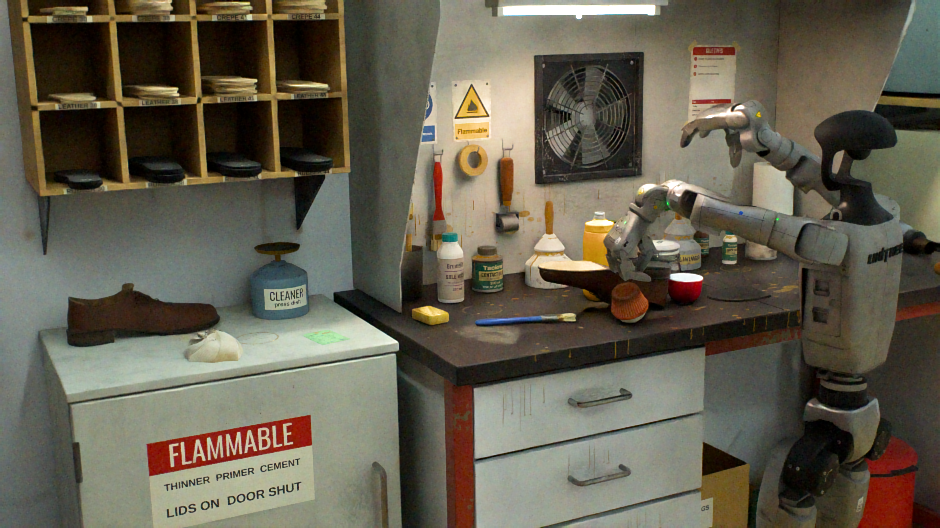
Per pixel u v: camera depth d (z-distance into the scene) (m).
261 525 2.024
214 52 2.269
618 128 2.755
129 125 2.219
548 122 2.680
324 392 2.033
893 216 2.032
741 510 2.693
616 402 2.146
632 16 2.664
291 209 2.436
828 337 1.998
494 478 2.048
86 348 2.074
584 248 2.351
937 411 2.899
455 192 2.532
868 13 2.603
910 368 2.965
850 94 2.681
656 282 2.270
